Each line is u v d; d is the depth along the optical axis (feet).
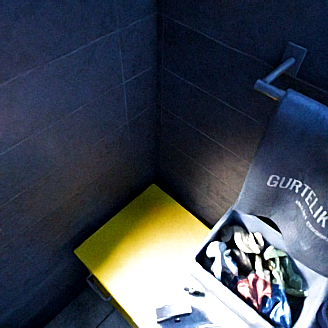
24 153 2.911
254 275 3.273
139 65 3.439
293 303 3.411
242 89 2.941
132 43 3.152
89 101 3.168
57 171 3.429
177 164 4.759
